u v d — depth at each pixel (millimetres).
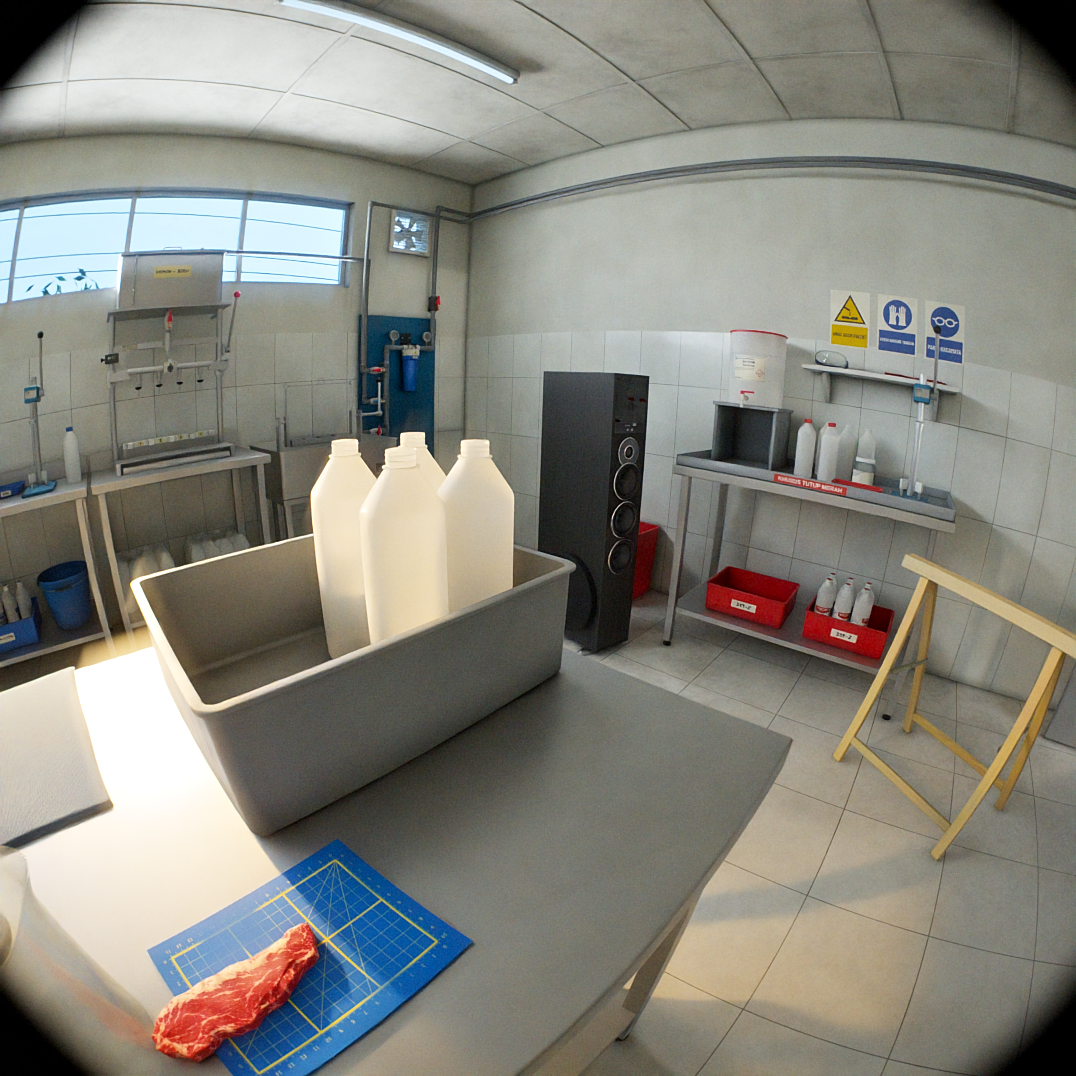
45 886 183
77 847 233
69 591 1635
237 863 280
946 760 1427
